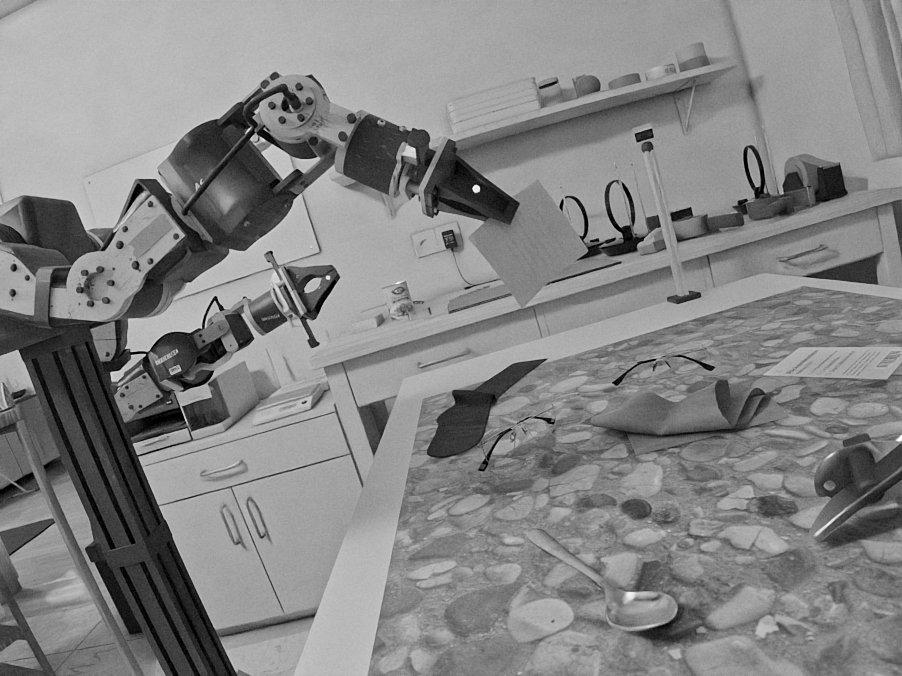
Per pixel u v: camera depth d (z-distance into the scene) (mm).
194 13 1904
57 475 5680
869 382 565
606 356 993
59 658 1957
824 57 1521
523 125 1855
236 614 1793
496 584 435
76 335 648
